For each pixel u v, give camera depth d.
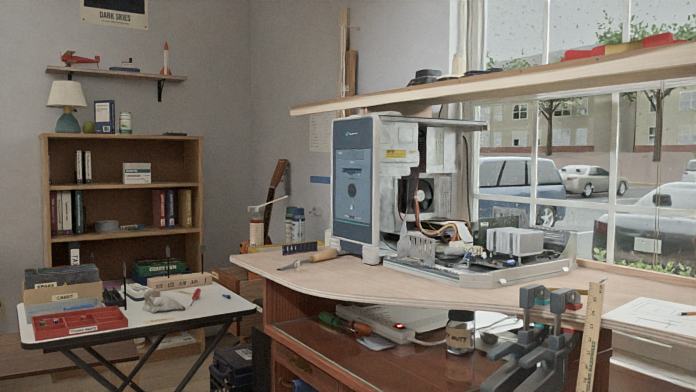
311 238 2.870
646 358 1.446
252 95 3.454
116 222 2.954
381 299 1.168
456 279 1.253
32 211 2.835
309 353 1.336
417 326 1.512
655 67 0.946
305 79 2.868
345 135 1.588
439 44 2.008
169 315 1.612
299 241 2.622
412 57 2.138
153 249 3.174
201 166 3.019
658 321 0.983
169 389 2.614
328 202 2.712
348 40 2.495
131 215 3.095
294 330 1.507
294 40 2.957
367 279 1.327
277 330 1.507
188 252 3.235
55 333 1.396
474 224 1.763
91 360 1.926
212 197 3.376
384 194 1.766
